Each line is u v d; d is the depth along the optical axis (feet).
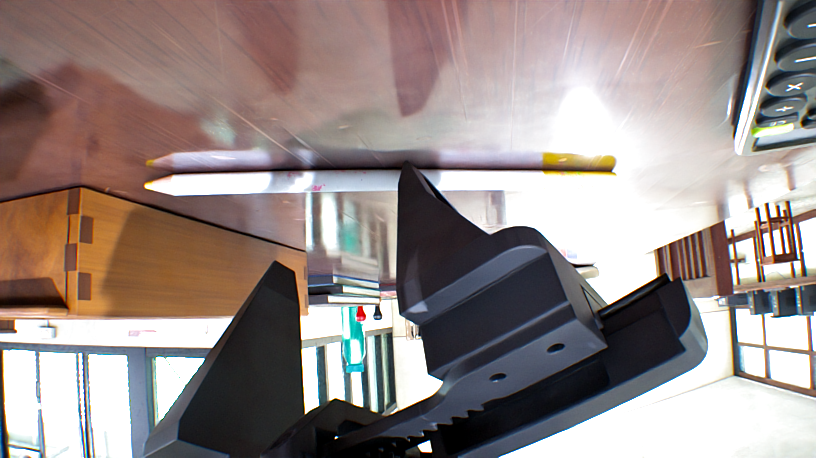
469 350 0.284
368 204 0.854
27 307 0.558
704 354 0.276
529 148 0.595
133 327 1.742
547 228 1.223
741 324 23.415
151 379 12.099
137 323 1.743
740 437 15.922
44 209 0.623
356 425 0.401
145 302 0.727
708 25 0.315
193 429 0.432
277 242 1.212
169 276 0.795
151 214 0.761
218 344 0.520
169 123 0.449
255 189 0.615
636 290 0.301
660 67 0.384
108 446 15.953
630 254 2.088
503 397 0.311
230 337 0.513
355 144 0.552
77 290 0.592
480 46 0.353
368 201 0.832
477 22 0.320
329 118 0.473
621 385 0.277
